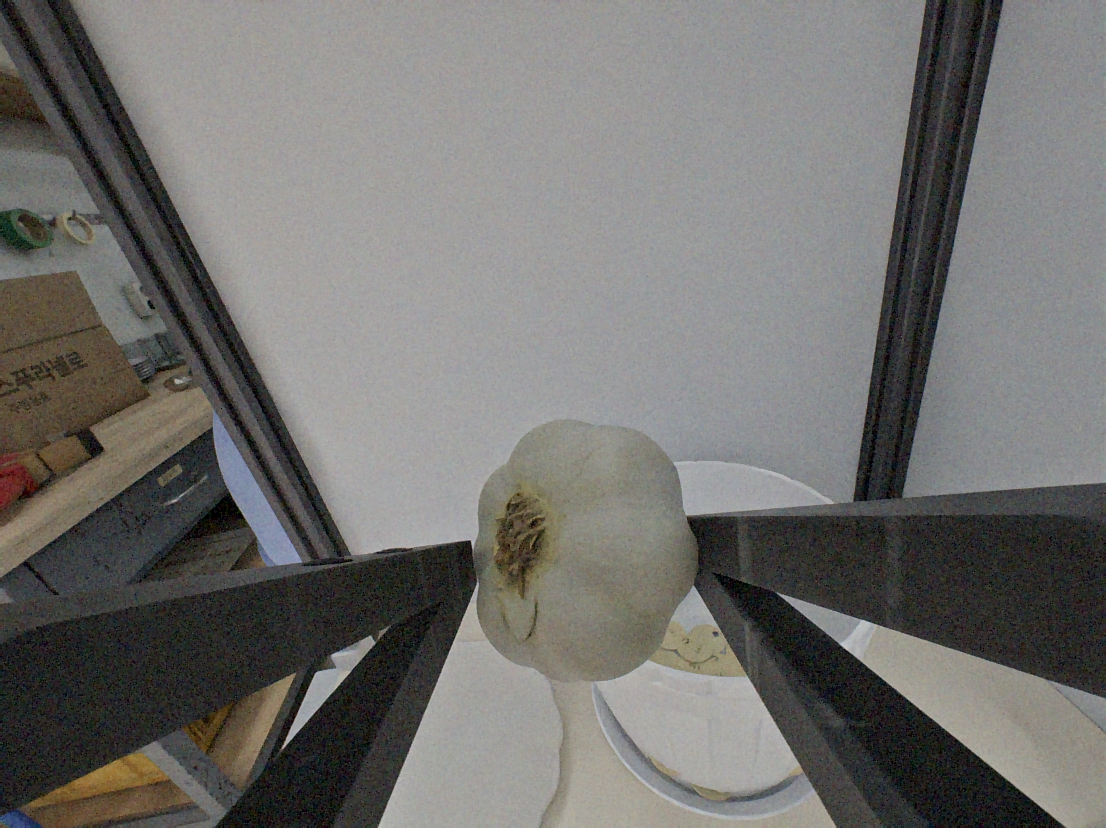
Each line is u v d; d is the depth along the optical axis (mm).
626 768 335
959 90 305
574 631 65
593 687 368
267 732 1026
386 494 436
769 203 348
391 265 346
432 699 397
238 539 1270
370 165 317
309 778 53
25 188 1403
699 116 319
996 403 335
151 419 1017
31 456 757
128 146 292
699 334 390
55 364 1006
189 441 932
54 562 676
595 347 388
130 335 1662
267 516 500
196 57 284
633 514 68
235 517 1393
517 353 385
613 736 336
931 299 362
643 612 65
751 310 384
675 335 389
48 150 1499
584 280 362
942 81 299
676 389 411
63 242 1486
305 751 56
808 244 364
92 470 787
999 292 317
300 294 350
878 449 429
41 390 966
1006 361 322
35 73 259
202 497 972
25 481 723
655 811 309
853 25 303
